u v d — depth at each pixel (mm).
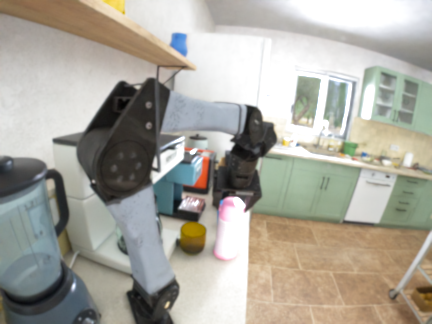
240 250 618
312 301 1297
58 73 493
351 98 2474
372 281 1433
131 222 220
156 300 292
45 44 417
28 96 412
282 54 2456
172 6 1129
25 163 220
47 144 509
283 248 1948
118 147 179
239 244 647
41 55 416
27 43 362
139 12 811
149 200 232
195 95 1376
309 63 2421
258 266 1687
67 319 229
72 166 394
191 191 987
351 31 1823
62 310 228
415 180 2023
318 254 1854
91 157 174
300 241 2070
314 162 2242
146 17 883
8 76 340
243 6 1833
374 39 1812
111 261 460
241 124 336
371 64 2230
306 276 1564
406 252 1780
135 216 222
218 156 1474
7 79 340
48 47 430
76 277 298
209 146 1464
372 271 1558
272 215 2593
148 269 261
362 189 2196
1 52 303
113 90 222
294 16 1853
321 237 2148
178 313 383
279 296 1361
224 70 1292
